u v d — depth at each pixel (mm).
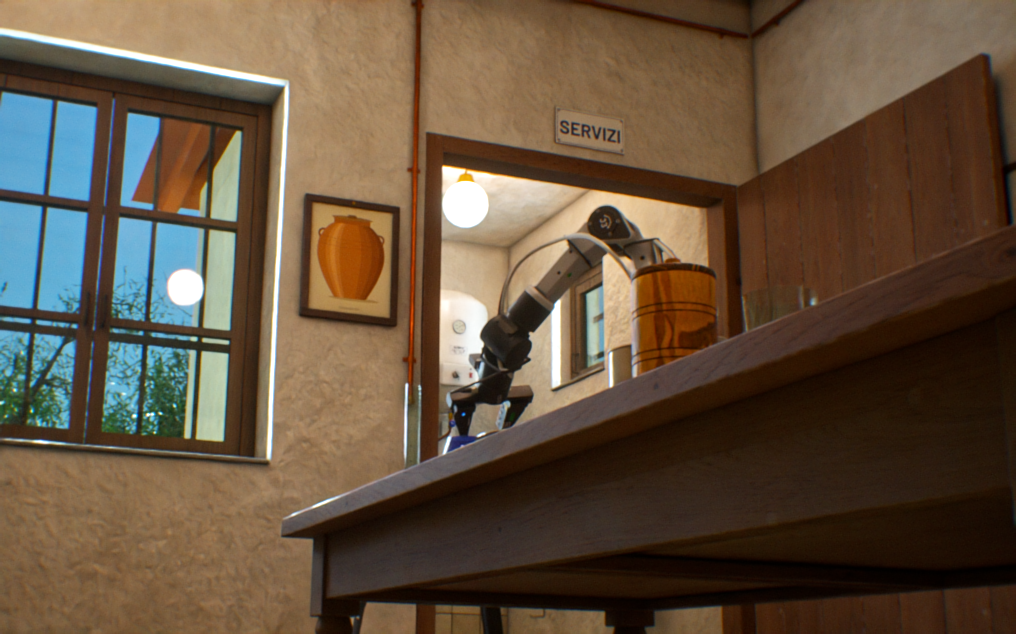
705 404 1218
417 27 4192
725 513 1196
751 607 4167
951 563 1708
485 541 1709
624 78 4475
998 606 3202
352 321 3888
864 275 3791
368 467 3807
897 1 3987
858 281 3812
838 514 1049
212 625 3537
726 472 1202
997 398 902
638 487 1350
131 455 3564
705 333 1357
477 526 1739
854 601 3672
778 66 4547
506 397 2206
